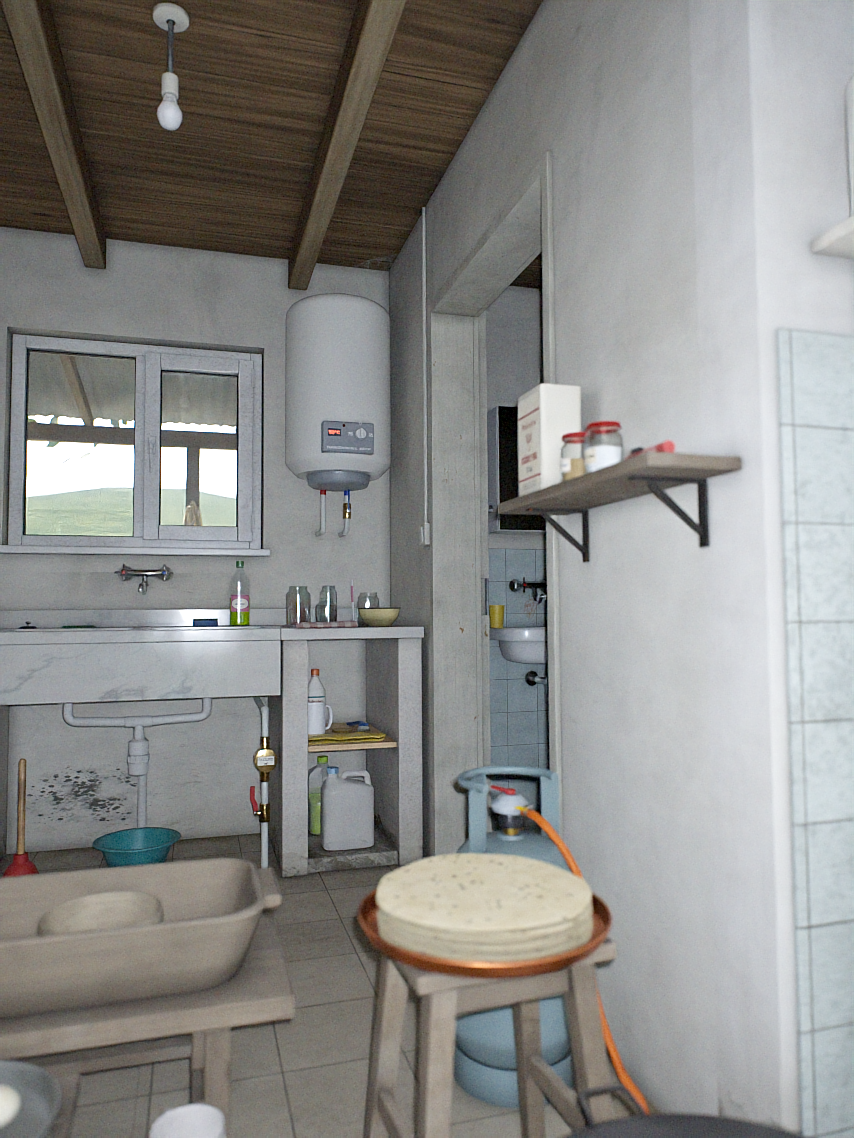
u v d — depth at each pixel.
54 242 3.177
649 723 1.490
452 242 2.673
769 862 1.175
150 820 3.160
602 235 1.679
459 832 2.793
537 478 1.669
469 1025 1.471
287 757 2.749
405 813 2.856
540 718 3.655
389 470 3.518
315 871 2.774
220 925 1.265
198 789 3.218
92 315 3.203
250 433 3.408
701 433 1.344
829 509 1.216
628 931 1.554
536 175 1.982
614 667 1.616
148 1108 1.462
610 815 1.626
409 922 1.082
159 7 1.980
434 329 2.869
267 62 2.202
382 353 3.135
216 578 3.284
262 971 1.363
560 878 1.227
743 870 1.231
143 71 2.232
